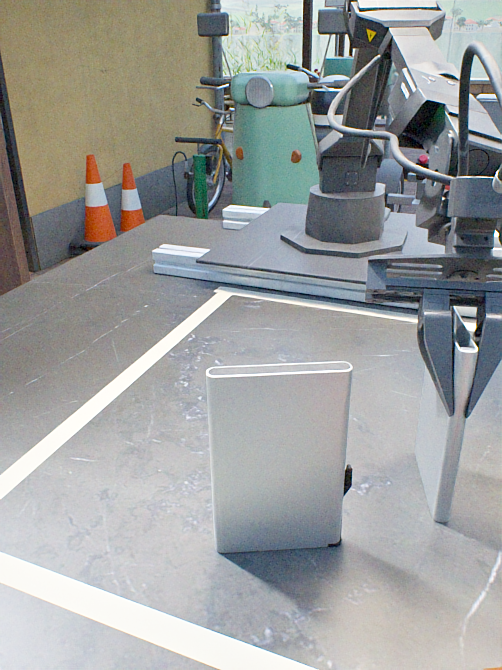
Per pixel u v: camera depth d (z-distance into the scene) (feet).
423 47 2.017
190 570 1.518
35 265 11.493
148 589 1.467
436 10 2.257
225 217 4.145
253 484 1.469
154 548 1.585
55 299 3.095
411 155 21.632
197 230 4.134
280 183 7.646
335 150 3.108
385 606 1.412
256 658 1.299
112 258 3.647
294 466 1.453
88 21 11.688
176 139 11.213
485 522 1.647
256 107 7.159
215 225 4.234
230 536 1.539
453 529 1.627
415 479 1.811
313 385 1.354
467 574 1.491
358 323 2.783
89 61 11.910
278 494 1.488
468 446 1.950
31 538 1.622
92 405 2.201
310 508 1.515
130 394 2.267
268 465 1.446
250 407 1.369
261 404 1.367
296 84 6.985
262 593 1.452
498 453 1.915
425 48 2.011
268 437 1.409
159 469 1.873
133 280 3.315
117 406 2.195
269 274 3.132
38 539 1.619
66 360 2.512
